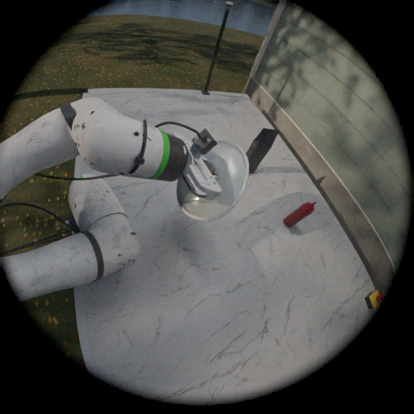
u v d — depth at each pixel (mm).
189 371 510
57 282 334
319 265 824
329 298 741
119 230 475
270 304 682
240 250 781
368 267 1073
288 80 1457
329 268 826
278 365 561
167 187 874
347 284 797
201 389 483
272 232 868
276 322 648
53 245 362
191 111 1266
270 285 724
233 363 546
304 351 601
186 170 423
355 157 1088
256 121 1390
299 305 701
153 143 312
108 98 1155
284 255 814
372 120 946
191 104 1317
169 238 741
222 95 1500
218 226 821
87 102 322
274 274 754
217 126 1236
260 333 616
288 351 594
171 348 538
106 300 572
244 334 605
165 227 763
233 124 1293
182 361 523
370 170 1012
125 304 580
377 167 971
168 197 845
